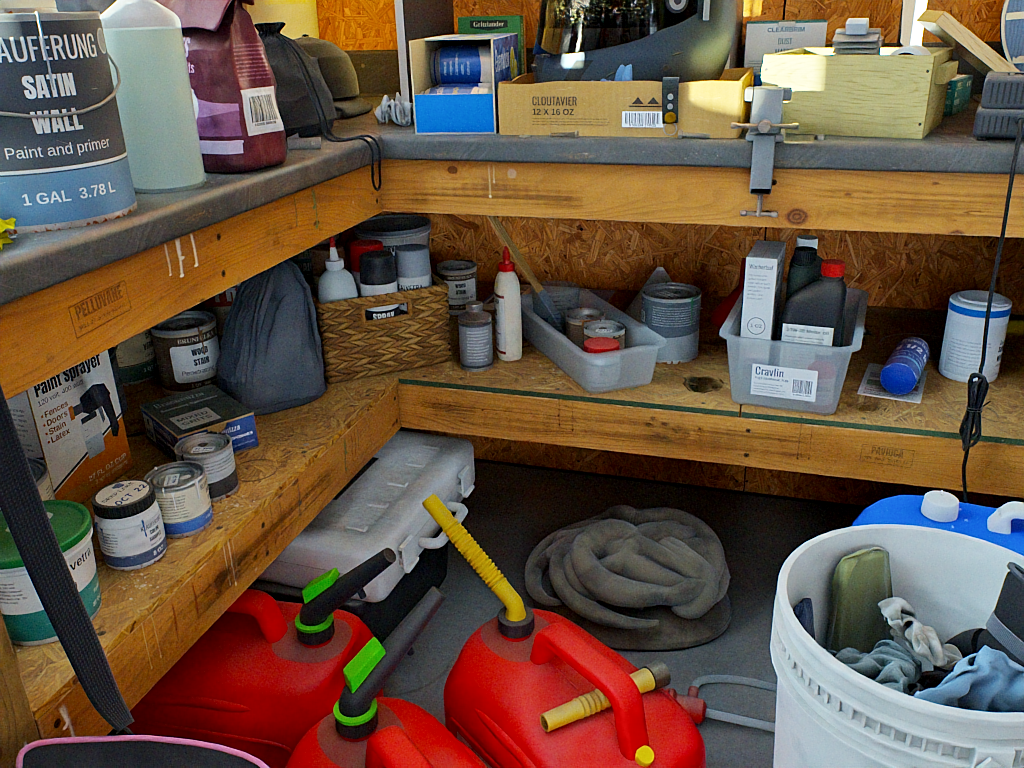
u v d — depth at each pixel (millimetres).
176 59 994
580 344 1672
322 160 1258
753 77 1494
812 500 2176
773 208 1316
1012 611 920
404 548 1448
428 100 1406
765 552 1957
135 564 1078
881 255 1882
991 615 943
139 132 998
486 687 1232
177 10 1084
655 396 1517
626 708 1110
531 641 1291
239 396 1459
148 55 970
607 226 2032
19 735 853
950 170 1210
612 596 1616
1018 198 1217
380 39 2020
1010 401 1461
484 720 1207
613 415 1523
